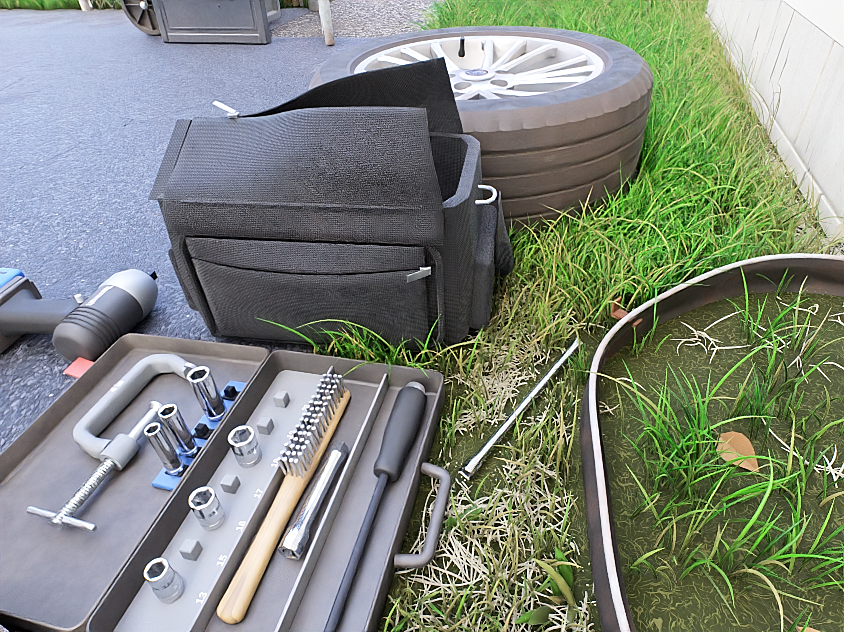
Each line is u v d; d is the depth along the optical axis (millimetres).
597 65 972
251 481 565
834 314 742
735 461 530
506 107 788
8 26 2791
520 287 771
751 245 795
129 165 1264
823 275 758
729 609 455
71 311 711
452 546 509
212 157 630
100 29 2609
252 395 634
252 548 494
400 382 657
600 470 491
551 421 620
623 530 514
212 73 1875
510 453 588
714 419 611
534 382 669
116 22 2737
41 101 1706
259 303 645
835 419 603
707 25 1876
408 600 473
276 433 613
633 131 891
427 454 575
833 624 442
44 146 1389
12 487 575
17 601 477
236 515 535
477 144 700
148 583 486
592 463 533
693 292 730
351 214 586
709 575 477
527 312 768
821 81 994
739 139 1146
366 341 659
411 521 531
